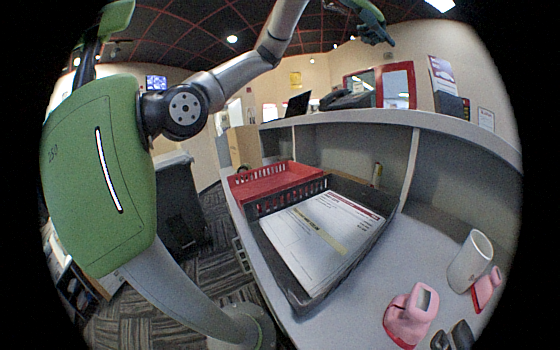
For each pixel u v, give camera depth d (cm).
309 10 127.8
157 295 17.2
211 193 287.2
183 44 107.9
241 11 82.8
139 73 92.9
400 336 5.9
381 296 13.0
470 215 12.3
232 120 356.0
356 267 17.7
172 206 102.0
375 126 41.9
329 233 26.5
